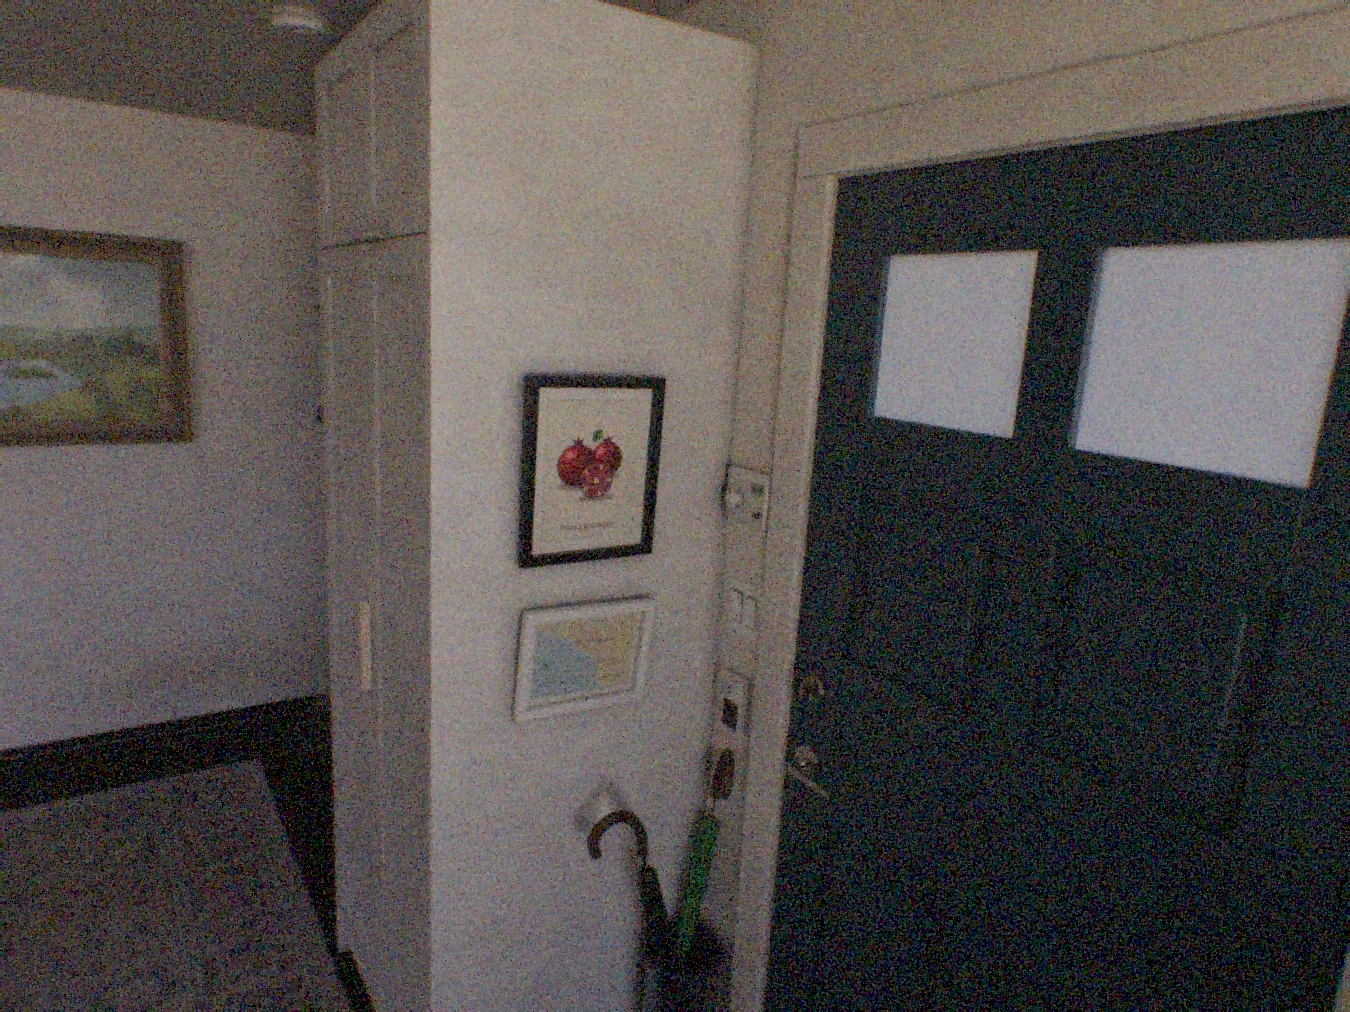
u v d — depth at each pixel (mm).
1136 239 1094
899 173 1401
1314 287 953
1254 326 1005
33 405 3186
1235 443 1030
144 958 2361
